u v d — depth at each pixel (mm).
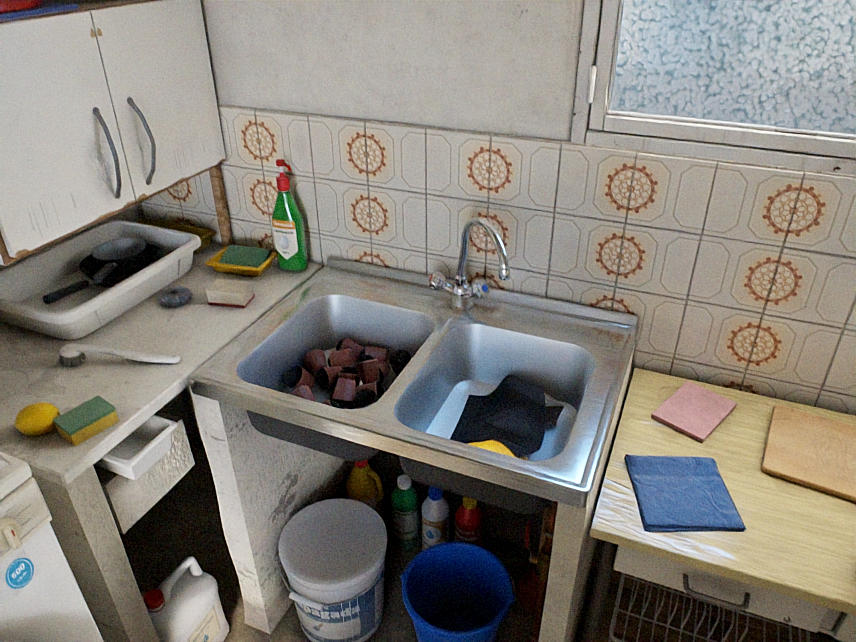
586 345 1417
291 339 1535
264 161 1679
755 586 1066
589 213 1406
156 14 1409
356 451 1303
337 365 1574
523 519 1942
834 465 1220
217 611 1685
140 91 1413
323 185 1643
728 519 1122
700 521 1119
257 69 1568
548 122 1358
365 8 1392
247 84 1599
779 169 1221
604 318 1496
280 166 1585
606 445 1237
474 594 1760
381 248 1666
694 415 1352
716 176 1268
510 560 1962
